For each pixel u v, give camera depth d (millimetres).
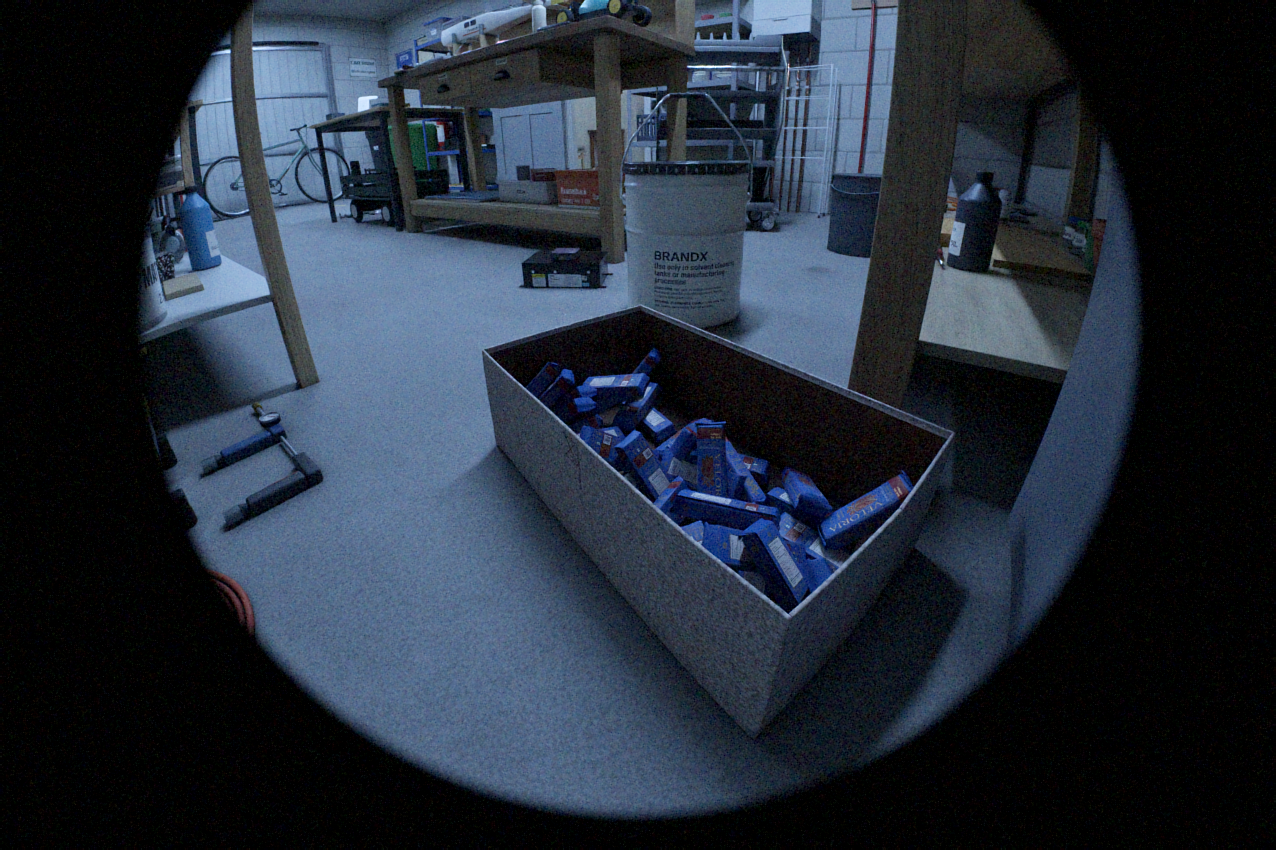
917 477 456
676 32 1798
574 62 1840
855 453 513
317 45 4918
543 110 4261
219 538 463
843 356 959
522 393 524
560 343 709
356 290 1492
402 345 1042
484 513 545
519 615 415
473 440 691
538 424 504
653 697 341
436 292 1449
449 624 401
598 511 427
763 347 1010
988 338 552
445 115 2799
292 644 354
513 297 1386
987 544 466
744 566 383
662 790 268
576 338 727
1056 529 290
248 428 699
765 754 291
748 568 385
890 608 407
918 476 455
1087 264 877
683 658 360
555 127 4265
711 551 385
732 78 2842
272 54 4512
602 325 752
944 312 648
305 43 4750
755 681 283
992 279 825
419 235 2535
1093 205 1240
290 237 2703
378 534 504
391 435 699
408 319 1210
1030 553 328
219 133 4260
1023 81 1734
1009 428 680
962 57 384
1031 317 623
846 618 339
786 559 374
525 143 4482
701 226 1023
